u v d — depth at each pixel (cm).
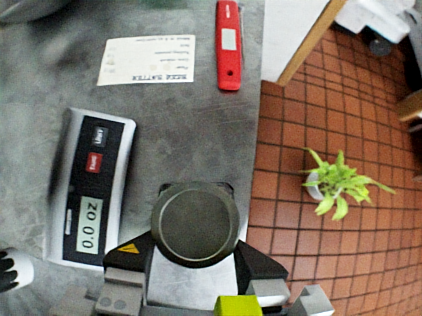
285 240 108.8
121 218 21.4
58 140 17.2
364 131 127.1
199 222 15.3
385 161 125.6
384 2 104.2
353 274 109.7
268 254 106.6
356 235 114.1
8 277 13.6
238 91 25.5
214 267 21.6
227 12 25.7
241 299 9.7
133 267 10.5
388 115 133.2
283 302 11.2
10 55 22.5
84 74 23.6
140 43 25.0
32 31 23.7
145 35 25.5
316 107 125.0
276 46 92.2
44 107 17.4
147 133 23.3
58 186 17.7
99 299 8.4
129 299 9.0
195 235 15.1
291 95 124.2
